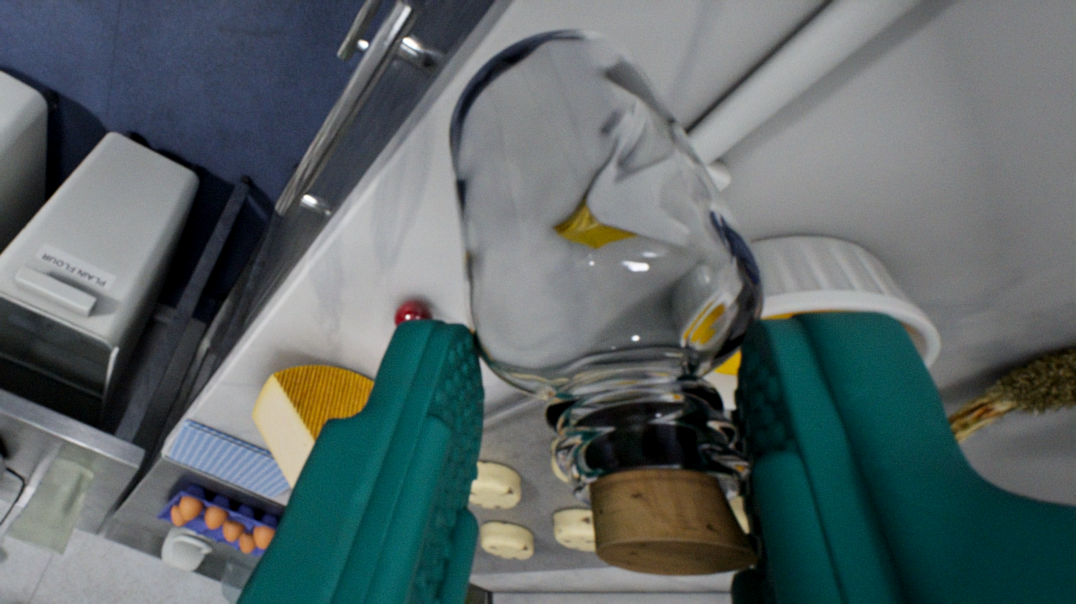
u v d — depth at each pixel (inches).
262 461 25.78
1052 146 6.95
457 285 12.34
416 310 12.58
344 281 13.40
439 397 2.67
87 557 55.96
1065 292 8.44
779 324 2.17
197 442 26.28
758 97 7.09
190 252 70.39
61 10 46.74
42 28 48.80
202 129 53.02
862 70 6.87
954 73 6.63
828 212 8.49
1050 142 6.92
